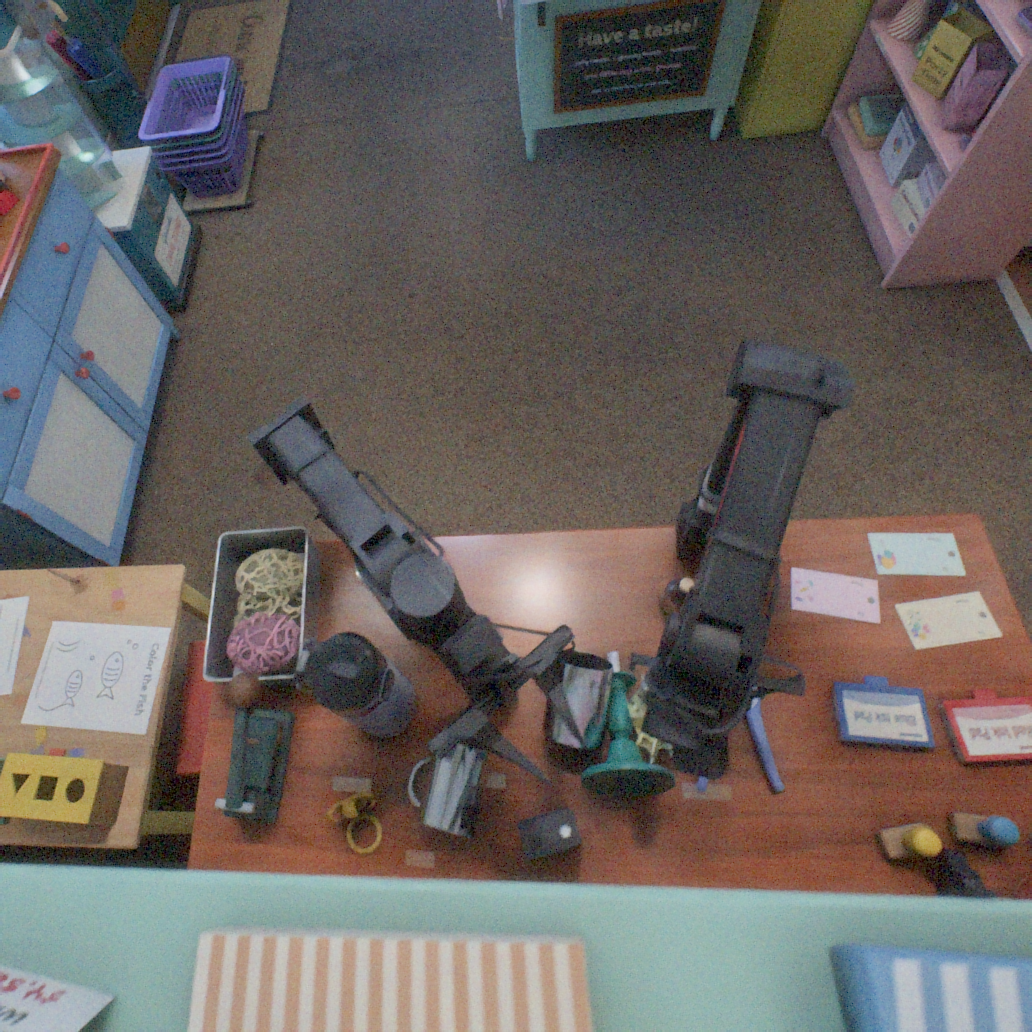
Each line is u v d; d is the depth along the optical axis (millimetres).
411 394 2221
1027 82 1524
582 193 2513
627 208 2444
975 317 2026
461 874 816
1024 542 1715
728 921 363
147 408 2212
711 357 2107
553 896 380
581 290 2306
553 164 2607
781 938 356
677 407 2046
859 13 2113
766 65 2263
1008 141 1656
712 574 591
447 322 2334
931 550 899
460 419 2148
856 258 2190
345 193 2716
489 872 812
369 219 2626
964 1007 290
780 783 794
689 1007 349
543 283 2346
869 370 2002
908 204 2038
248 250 2654
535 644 927
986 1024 287
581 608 939
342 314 2425
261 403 2301
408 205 2628
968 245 1953
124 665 1402
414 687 926
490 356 2240
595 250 2377
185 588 1533
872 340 2045
